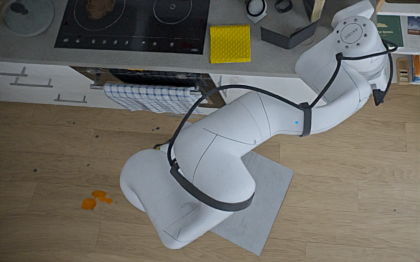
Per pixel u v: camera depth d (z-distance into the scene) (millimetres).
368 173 1752
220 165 397
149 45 1059
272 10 1072
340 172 1764
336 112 441
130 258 1705
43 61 1084
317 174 1770
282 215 1718
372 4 1051
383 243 1638
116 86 1221
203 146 403
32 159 1919
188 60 1037
